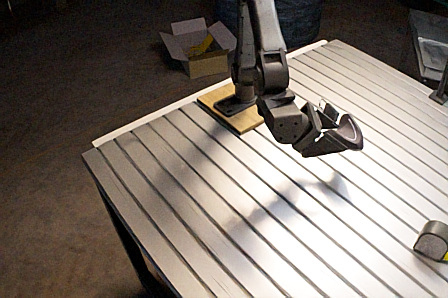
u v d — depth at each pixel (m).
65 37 3.531
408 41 2.029
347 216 0.792
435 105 1.099
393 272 0.675
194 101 1.132
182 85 2.725
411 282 0.651
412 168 0.892
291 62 1.294
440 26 1.751
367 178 0.874
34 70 3.043
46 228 1.766
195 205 0.831
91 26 3.689
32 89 2.797
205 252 0.737
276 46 0.704
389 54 3.081
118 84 2.772
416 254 0.703
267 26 0.712
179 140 0.996
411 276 0.664
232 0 2.958
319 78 1.214
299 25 3.005
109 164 0.949
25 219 1.805
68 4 4.351
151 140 0.999
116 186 0.876
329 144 0.789
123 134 1.021
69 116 2.490
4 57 3.323
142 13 3.859
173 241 0.758
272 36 0.709
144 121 1.067
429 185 0.845
